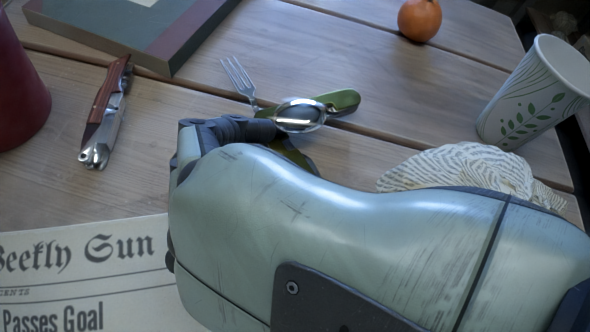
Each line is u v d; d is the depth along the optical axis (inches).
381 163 11.09
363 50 14.32
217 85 11.46
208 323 3.44
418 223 2.25
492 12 19.75
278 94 11.83
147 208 8.60
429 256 2.10
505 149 12.37
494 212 2.17
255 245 2.68
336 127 11.85
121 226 7.84
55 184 8.34
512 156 9.12
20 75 7.70
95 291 6.90
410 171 8.69
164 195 8.90
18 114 8.01
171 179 4.92
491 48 17.06
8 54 7.05
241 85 11.70
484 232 2.05
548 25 76.08
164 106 10.52
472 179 8.11
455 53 16.08
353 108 11.15
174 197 3.28
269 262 2.62
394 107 12.73
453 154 9.35
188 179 3.24
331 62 13.42
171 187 4.66
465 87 14.48
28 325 6.09
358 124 11.84
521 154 12.88
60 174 8.53
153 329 6.78
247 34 13.31
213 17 12.44
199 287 3.32
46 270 6.85
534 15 76.80
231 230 2.79
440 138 12.33
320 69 13.04
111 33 10.68
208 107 10.87
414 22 14.37
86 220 8.05
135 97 10.48
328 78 12.85
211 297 3.22
